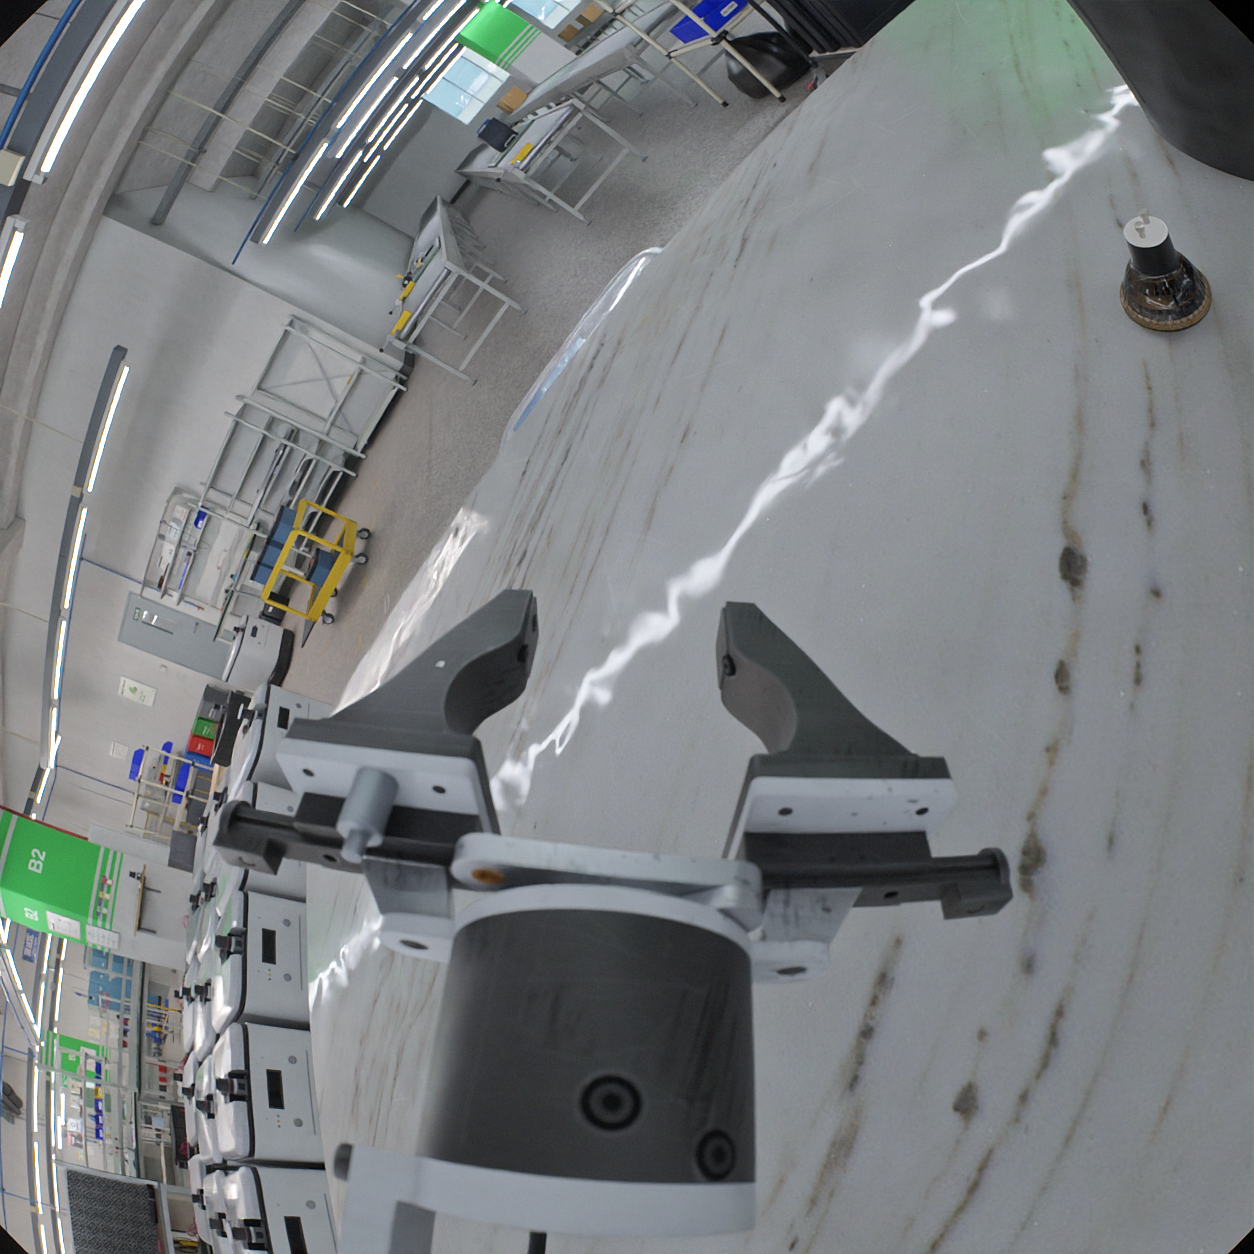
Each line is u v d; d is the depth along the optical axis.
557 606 0.513
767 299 0.444
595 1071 0.073
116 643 7.086
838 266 0.393
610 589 0.465
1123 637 0.195
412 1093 0.436
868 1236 0.167
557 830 0.414
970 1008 0.190
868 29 1.529
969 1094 0.173
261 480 6.493
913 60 0.404
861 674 0.285
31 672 6.790
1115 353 0.221
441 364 3.842
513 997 0.083
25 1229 3.988
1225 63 0.102
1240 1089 0.098
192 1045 2.575
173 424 5.680
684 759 0.352
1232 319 0.172
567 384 0.671
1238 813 0.140
